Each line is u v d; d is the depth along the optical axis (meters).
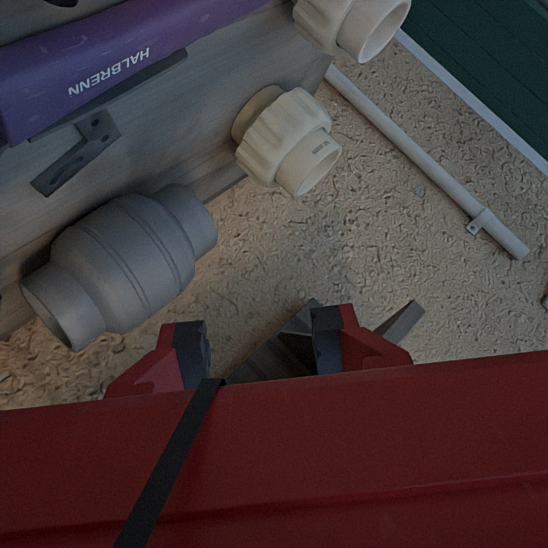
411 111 0.760
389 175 0.686
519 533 0.097
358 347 0.163
